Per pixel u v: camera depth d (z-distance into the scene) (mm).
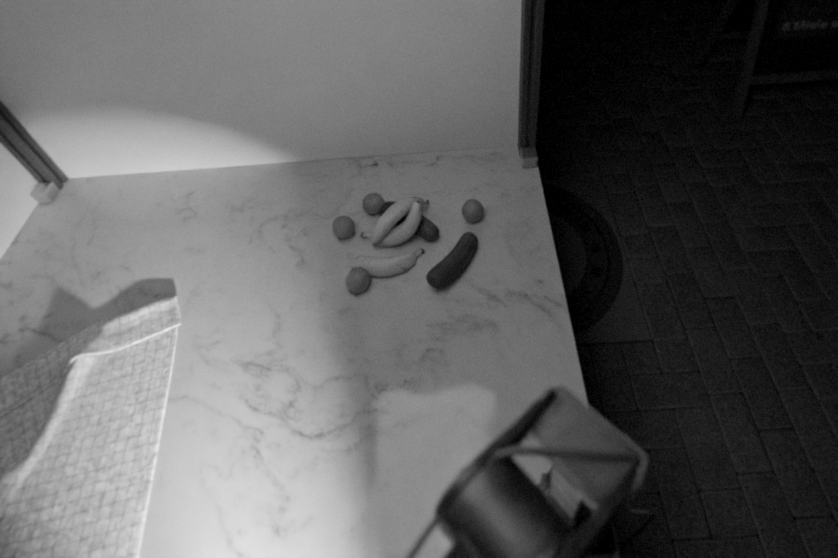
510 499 346
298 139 1303
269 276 1119
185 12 1047
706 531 1450
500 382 935
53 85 1157
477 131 1311
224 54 1120
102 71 1136
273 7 1048
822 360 1756
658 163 2426
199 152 1319
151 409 933
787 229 2130
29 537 808
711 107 2670
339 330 1023
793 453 1572
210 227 1222
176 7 1039
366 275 1060
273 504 824
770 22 2321
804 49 2390
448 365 962
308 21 1073
